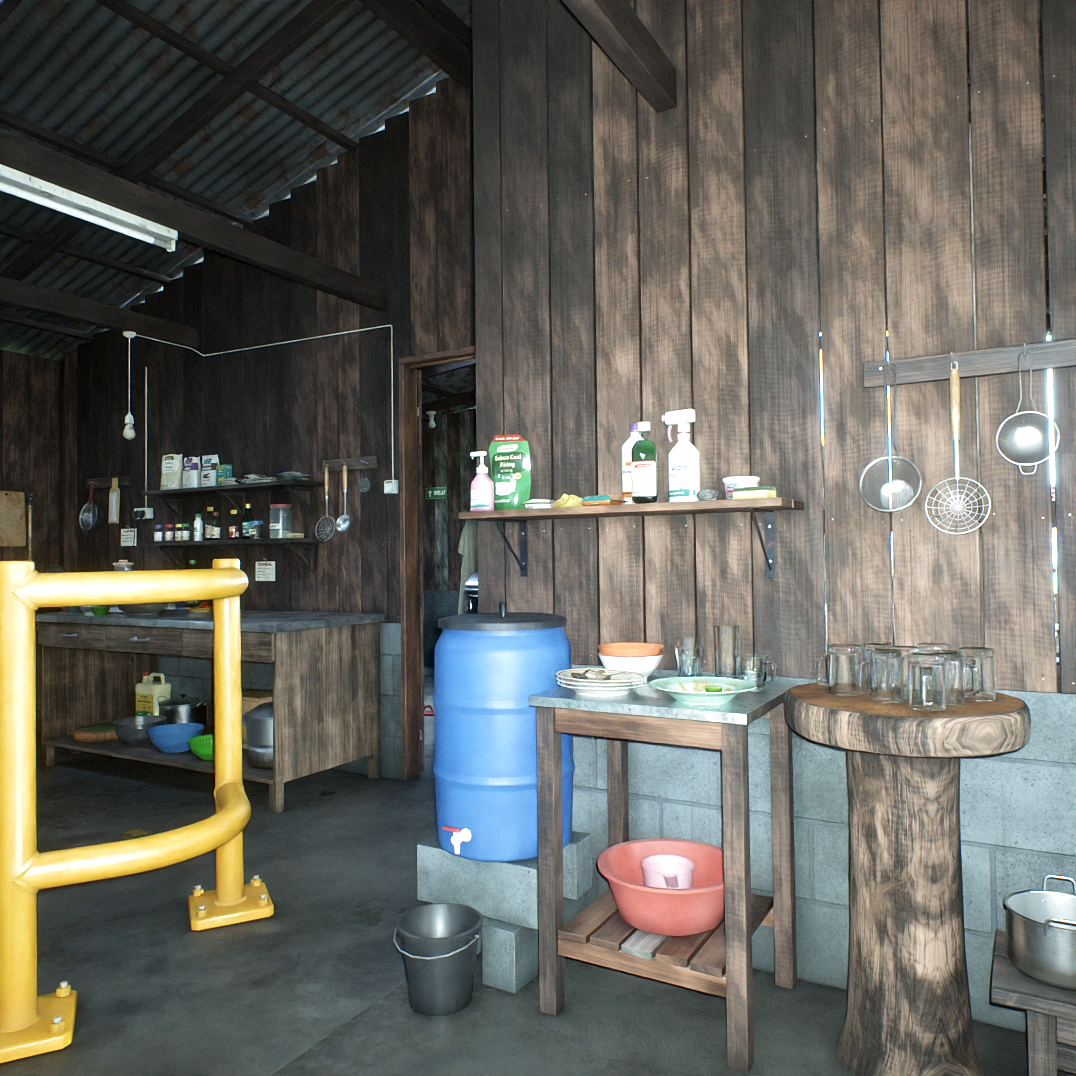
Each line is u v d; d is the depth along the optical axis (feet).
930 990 5.450
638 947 6.122
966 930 6.326
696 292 7.483
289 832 10.836
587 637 7.965
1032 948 5.122
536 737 7.037
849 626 6.783
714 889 6.186
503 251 8.518
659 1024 6.291
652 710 6.023
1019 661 6.185
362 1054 5.955
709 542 7.383
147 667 16.231
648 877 6.742
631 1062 5.823
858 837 5.778
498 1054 5.935
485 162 8.646
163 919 8.243
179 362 16.241
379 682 13.561
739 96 7.317
